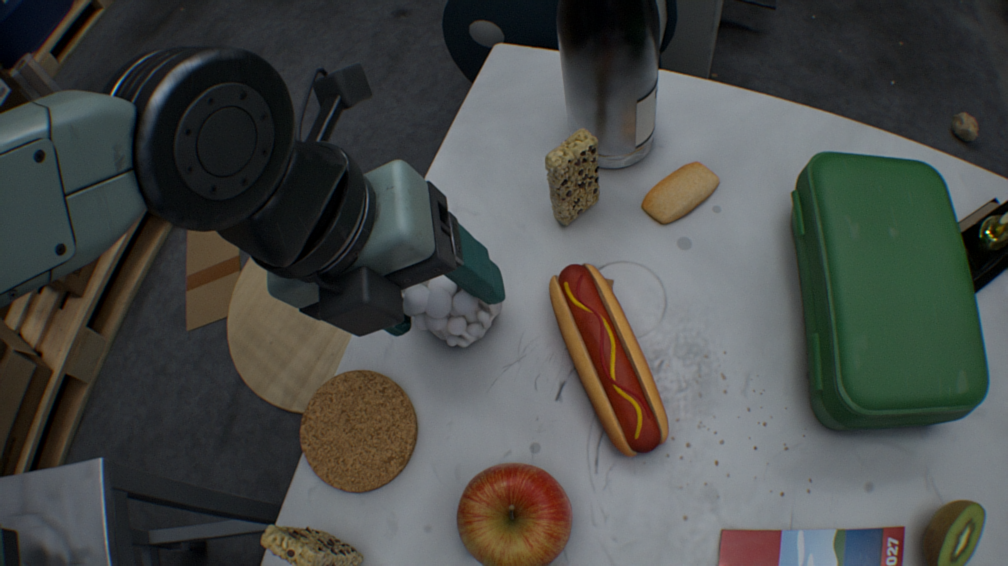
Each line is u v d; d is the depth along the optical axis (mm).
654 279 458
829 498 370
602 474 405
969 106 1327
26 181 137
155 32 2030
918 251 356
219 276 1425
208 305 1395
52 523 484
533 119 538
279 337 794
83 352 1303
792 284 439
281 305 814
